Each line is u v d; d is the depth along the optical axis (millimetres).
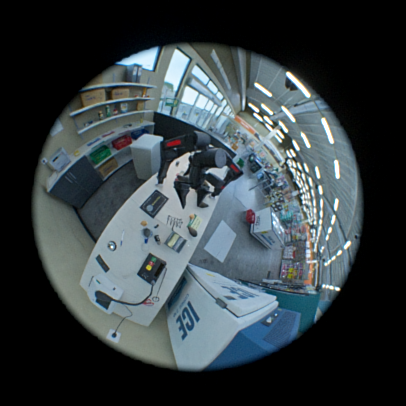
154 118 1235
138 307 227
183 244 566
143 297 295
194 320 216
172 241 540
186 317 263
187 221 690
